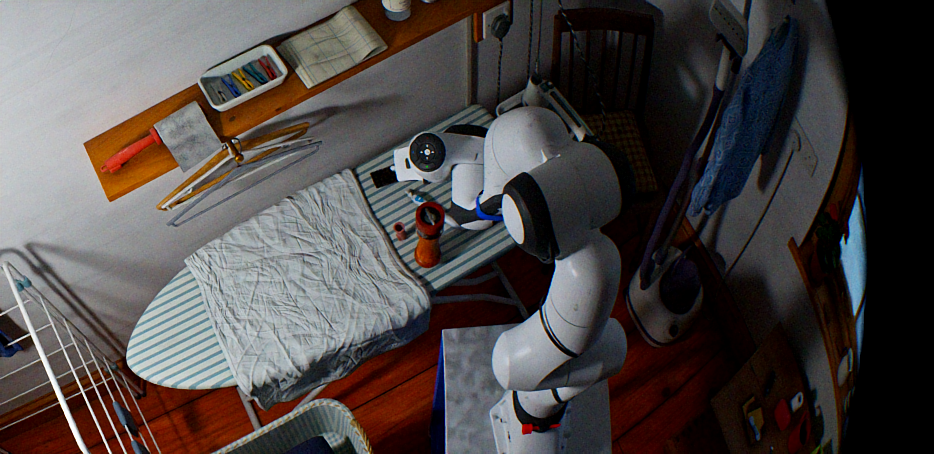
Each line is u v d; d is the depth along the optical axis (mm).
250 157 1876
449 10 1414
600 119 1771
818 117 792
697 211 1196
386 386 2249
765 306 1355
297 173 1985
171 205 1825
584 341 856
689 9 1317
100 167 1622
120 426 2597
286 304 1633
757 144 1039
